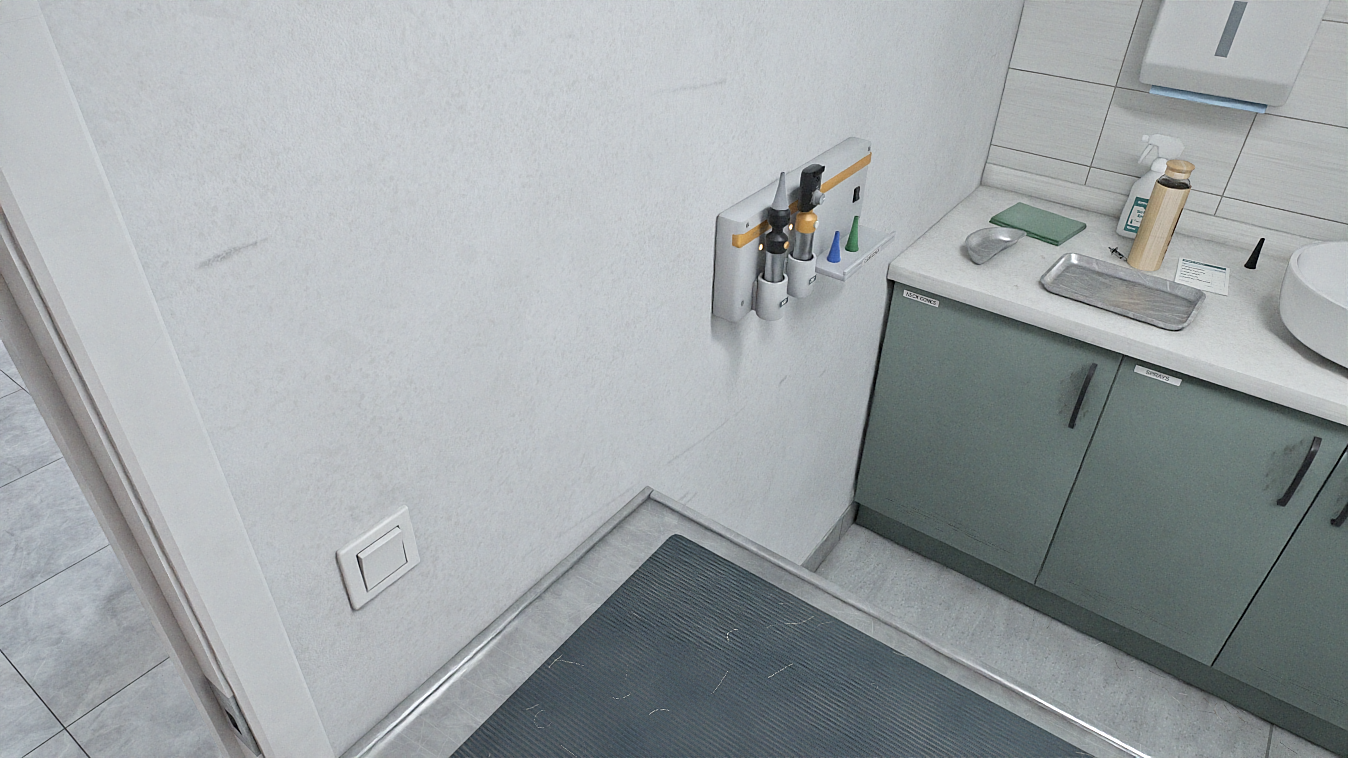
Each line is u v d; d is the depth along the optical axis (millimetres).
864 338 1969
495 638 1093
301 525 792
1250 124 1888
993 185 2289
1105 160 2101
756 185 1279
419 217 776
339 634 886
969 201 2210
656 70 983
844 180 1429
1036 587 2186
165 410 630
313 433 765
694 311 1261
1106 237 2045
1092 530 1941
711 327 1324
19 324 581
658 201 1081
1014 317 1793
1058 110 2113
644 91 978
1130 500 1850
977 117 2075
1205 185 1996
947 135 1936
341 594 867
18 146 499
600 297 1053
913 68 1624
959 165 2096
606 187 984
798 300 1569
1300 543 1673
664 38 974
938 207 2077
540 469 1079
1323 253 1724
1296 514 1652
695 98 1067
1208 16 1739
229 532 715
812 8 1226
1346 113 1780
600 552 1219
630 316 1124
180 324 629
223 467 702
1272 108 1851
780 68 1213
